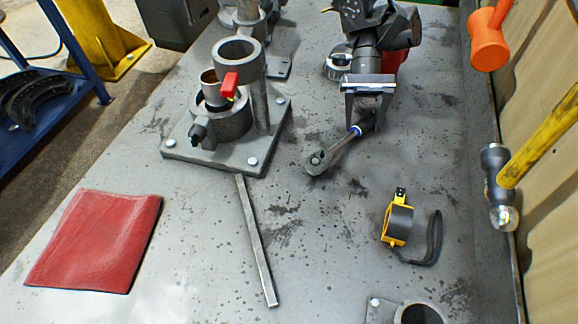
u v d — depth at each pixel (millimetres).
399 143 668
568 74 425
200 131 578
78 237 551
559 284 360
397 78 799
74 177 1767
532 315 394
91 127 2005
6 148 1661
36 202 1673
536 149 331
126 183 627
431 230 537
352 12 571
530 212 446
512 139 543
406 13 564
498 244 450
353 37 617
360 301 479
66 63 2338
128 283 498
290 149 667
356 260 518
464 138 670
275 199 594
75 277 502
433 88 771
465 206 572
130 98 2165
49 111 1828
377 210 573
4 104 1808
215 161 629
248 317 471
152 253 537
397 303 469
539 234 415
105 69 2338
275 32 949
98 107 2120
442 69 815
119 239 542
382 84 607
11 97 1844
